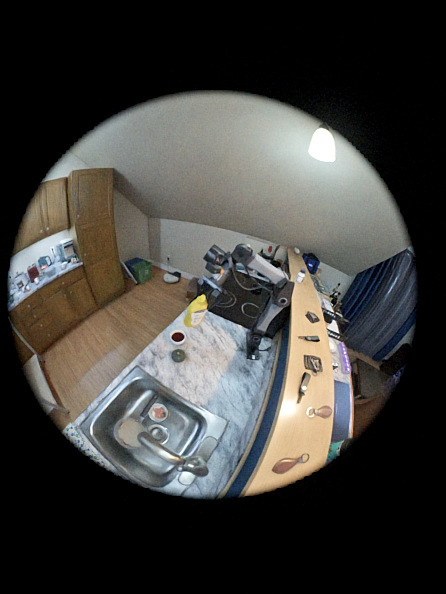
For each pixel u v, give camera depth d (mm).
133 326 1786
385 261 957
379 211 434
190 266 2814
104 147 691
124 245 2447
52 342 1108
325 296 1124
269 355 700
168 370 587
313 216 1006
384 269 985
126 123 438
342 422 259
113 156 873
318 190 710
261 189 1026
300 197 889
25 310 642
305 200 888
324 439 156
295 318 549
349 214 701
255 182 971
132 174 1246
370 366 1014
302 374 336
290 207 1070
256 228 1719
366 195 431
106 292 1874
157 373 563
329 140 215
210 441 345
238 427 406
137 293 2376
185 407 501
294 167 639
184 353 637
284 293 494
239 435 376
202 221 2123
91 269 1495
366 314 1391
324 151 309
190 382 558
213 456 296
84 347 1303
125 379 496
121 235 2278
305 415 230
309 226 1167
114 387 447
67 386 819
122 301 2143
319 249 1419
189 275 2927
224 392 537
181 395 501
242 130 499
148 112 368
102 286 1769
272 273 476
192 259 2703
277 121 339
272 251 1801
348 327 1641
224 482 169
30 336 708
